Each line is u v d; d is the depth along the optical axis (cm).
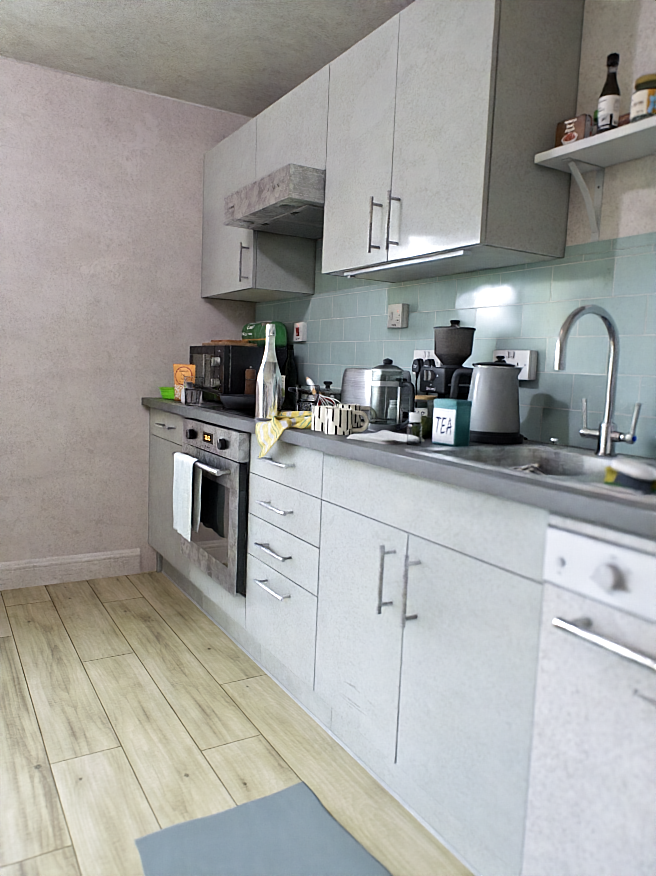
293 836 154.5
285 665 209.4
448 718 142.7
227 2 235.8
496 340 206.0
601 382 174.0
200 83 305.5
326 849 150.7
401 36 193.8
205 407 272.6
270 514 216.6
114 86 310.5
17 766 177.6
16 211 295.7
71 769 177.2
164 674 232.8
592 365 176.2
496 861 140.2
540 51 170.8
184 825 156.0
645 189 163.2
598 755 108.9
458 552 139.2
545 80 172.8
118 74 299.3
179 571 319.8
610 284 171.1
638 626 102.2
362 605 170.7
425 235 186.2
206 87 309.7
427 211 185.2
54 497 317.7
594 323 175.5
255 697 219.4
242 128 292.7
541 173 175.9
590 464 159.9
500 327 204.5
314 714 207.2
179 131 328.0
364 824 160.5
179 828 154.9
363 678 171.0
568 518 113.5
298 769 181.3
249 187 254.2
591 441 177.0
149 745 189.7
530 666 122.6
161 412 318.0
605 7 171.7
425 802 160.4
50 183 301.4
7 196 293.2
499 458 170.3
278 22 248.1
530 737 123.0
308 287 301.5
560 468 167.4
